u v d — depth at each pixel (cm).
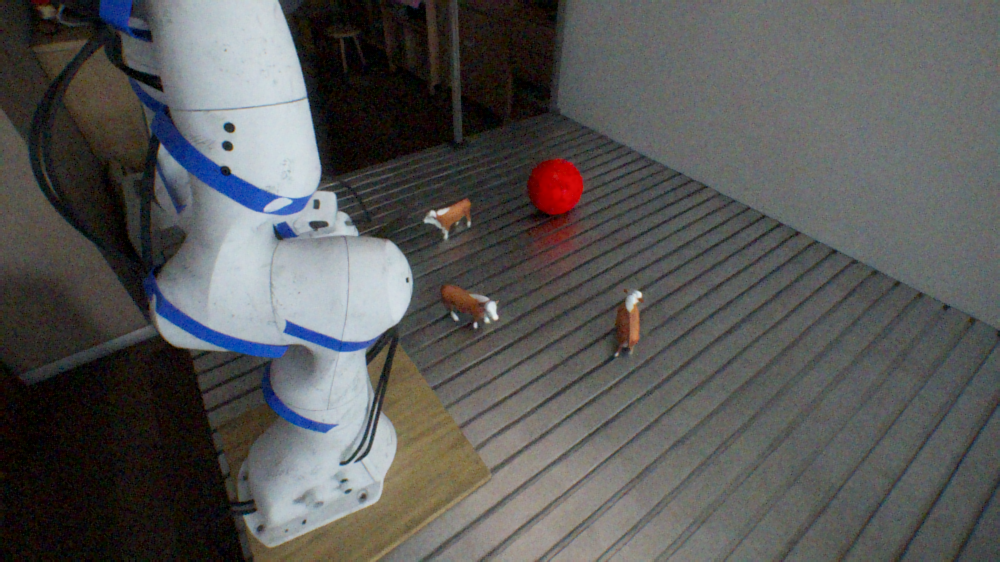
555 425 75.9
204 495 135.6
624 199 127.7
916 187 93.3
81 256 153.2
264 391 55.3
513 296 97.8
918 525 64.9
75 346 166.9
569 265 105.5
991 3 76.4
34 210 139.6
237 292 43.1
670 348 87.3
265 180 39.3
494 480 68.3
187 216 66.9
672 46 125.2
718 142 124.5
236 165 38.1
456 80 137.2
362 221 86.9
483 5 290.6
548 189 112.4
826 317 95.1
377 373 81.1
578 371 83.2
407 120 338.8
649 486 67.7
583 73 154.7
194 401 159.5
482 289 99.4
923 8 83.1
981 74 80.3
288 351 54.8
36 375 163.7
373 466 63.6
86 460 143.5
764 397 79.2
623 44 137.7
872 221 101.8
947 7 80.7
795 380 83.3
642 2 127.7
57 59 192.7
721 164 126.1
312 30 449.1
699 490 67.3
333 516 62.3
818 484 68.0
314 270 44.8
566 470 69.5
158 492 136.2
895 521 64.2
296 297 44.2
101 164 220.2
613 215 120.9
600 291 99.4
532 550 61.3
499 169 139.2
